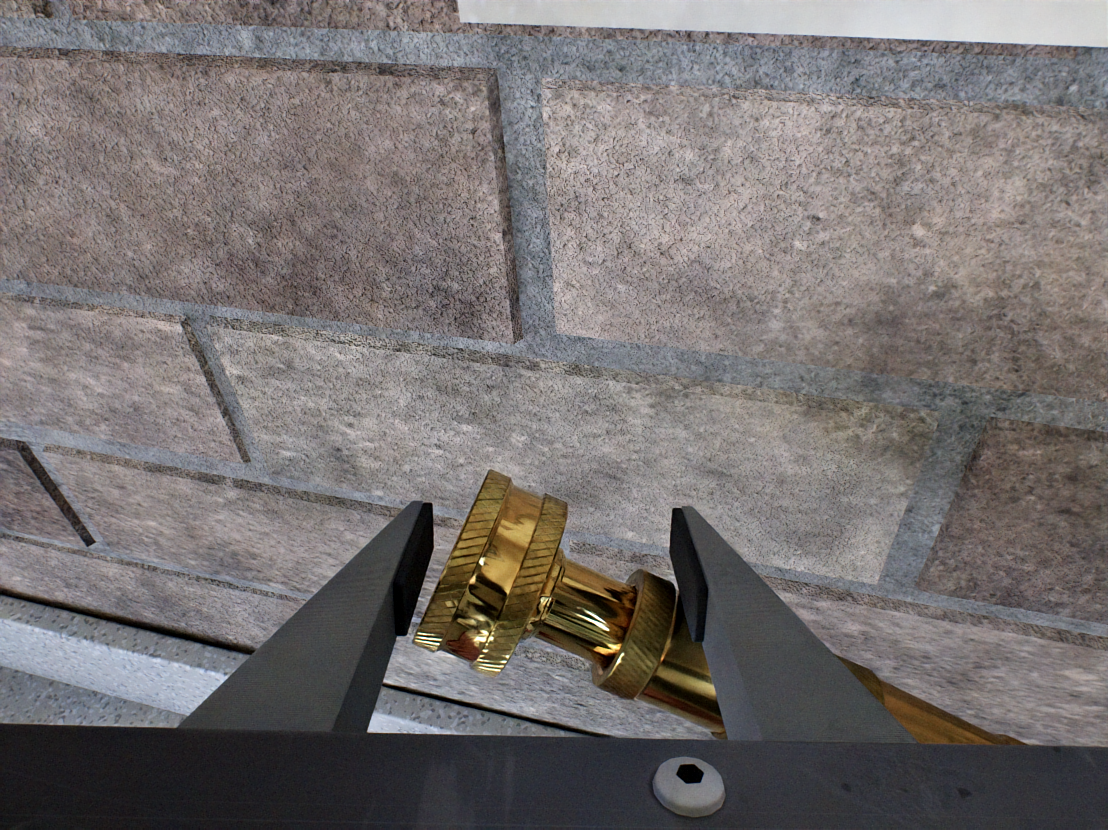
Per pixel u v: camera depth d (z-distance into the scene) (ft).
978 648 0.905
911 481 0.765
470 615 0.458
